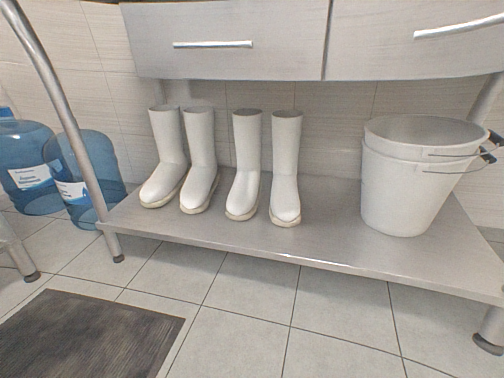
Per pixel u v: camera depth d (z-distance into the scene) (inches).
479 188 47.35
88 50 54.21
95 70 55.83
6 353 36.11
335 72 23.33
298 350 33.69
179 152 48.34
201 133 43.67
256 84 48.50
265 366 32.36
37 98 63.11
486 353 34.24
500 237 49.12
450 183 32.83
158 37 25.94
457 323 36.57
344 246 36.49
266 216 42.47
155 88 51.24
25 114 66.28
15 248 41.60
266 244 37.30
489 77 40.53
